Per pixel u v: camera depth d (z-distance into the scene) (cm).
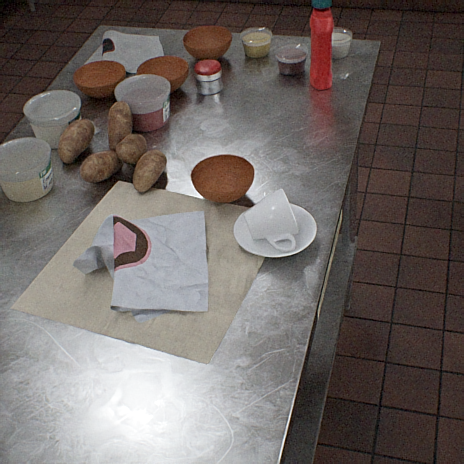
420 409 213.2
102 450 105.2
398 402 215.5
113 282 130.0
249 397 110.1
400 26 386.5
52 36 406.4
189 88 177.1
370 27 387.4
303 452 173.6
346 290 211.0
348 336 235.1
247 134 161.0
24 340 121.6
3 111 351.9
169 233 137.0
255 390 110.9
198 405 109.7
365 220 276.0
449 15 390.9
